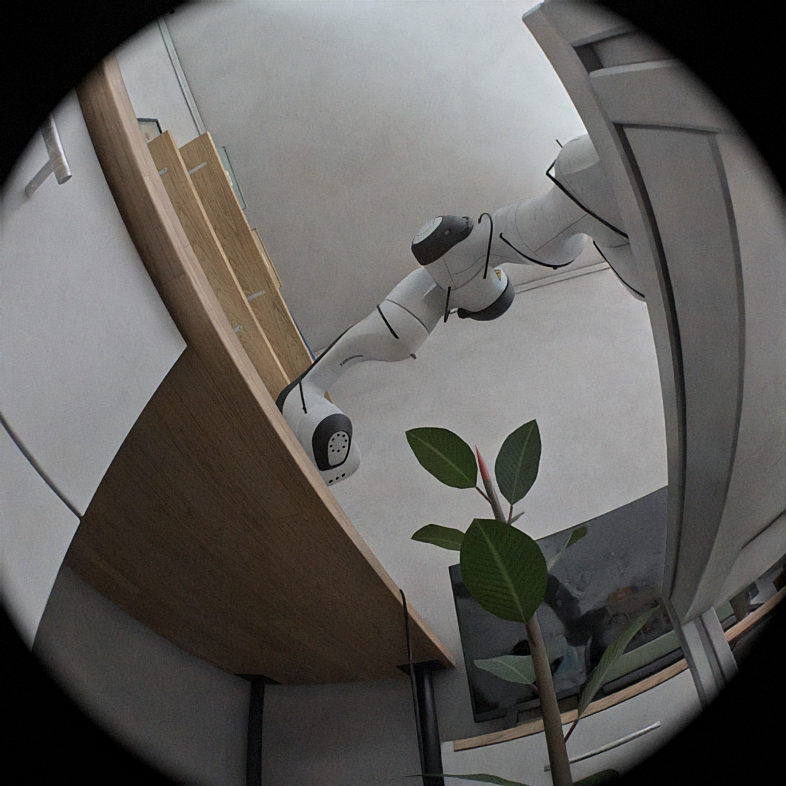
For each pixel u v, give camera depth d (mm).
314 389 776
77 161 167
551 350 1740
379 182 1918
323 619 581
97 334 187
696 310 90
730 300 70
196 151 1141
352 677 811
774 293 63
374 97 1634
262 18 1264
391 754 662
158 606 573
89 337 179
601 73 61
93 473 160
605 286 2041
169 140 845
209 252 1069
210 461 367
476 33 1402
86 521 426
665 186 72
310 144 1763
